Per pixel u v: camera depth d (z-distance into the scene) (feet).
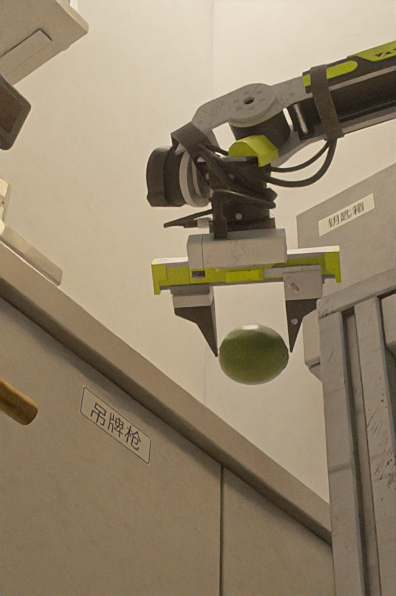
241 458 2.267
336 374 1.974
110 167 5.406
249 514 2.249
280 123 3.492
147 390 2.087
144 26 6.465
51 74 5.316
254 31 6.958
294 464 4.570
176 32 6.826
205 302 3.495
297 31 6.607
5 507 1.669
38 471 1.769
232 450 2.251
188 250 3.222
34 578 1.653
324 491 4.375
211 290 3.553
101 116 5.553
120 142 5.601
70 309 1.991
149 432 2.079
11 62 4.142
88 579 1.754
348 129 3.535
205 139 3.401
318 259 3.452
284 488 2.363
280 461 4.633
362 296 2.055
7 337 1.850
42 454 1.795
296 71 6.348
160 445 2.091
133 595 1.829
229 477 2.247
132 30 6.302
